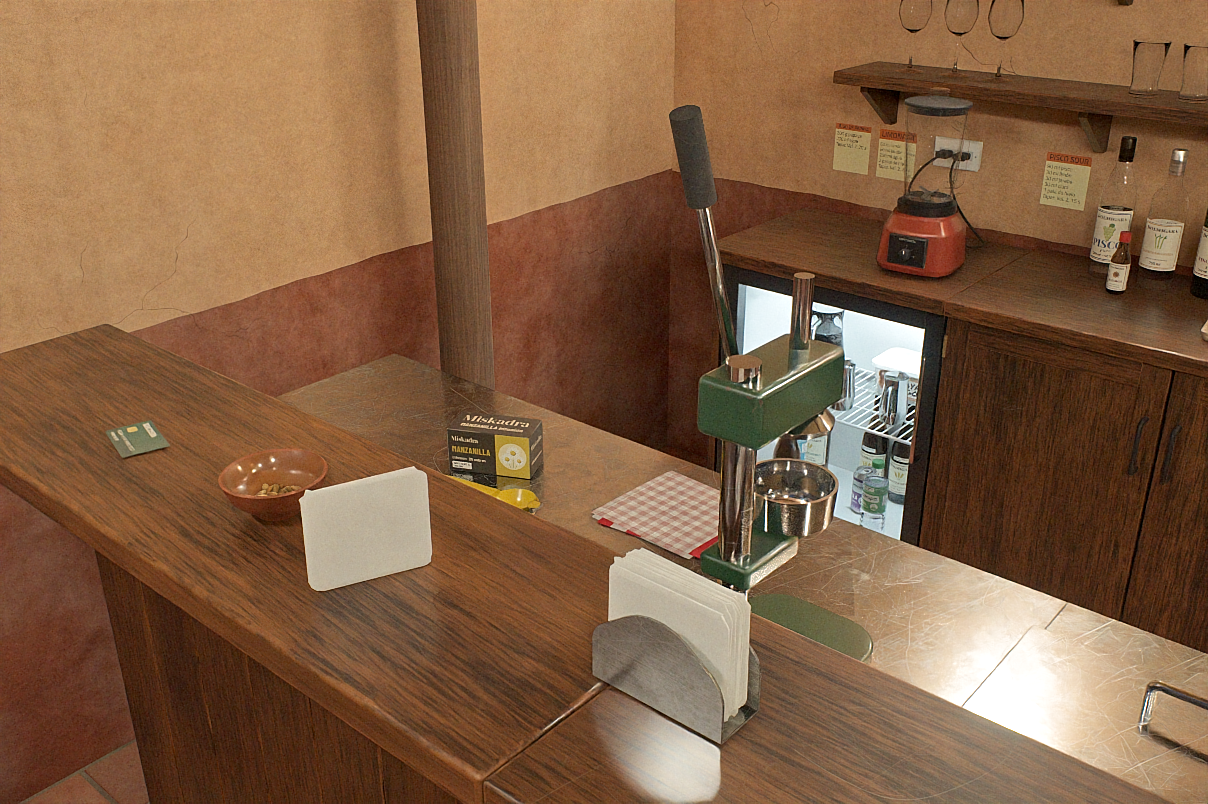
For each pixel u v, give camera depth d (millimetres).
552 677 953
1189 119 2308
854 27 2951
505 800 832
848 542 1527
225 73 2281
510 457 1684
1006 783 839
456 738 886
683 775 848
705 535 1537
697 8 3241
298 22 2375
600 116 3166
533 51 2907
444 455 1763
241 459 1218
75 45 2047
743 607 867
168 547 1142
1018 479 2503
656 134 3376
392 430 1844
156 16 2145
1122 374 2277
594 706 920
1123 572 2407
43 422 1408
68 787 2405
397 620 1028
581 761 862
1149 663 1289
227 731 1662
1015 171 2796
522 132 2954
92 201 2146
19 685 2294
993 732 890
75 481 1269
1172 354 2187
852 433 3262
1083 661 1271
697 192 1007
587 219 3240
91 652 2399
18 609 2249
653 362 3674
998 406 2479
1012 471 2506
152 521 1189
